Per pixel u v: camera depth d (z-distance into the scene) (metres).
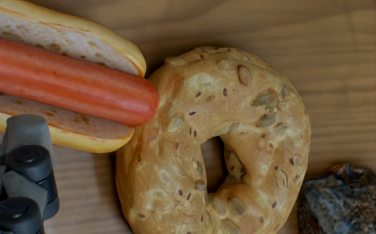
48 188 0.247
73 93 0.317
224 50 0.373
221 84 0.356
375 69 0.433
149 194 0.347
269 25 0.400
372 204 0.399
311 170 0.418
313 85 0.415
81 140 0.323
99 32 0.326
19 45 0.313
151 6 0.371
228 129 0.373
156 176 0.344
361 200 0.399
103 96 0.321
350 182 0.413
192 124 0.355
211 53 0.365
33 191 0.239
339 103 0.423
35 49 0.316
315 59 0.414
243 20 0.393
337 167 0.420
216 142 0.391
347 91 0.425
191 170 0.356
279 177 0.376
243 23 0.394
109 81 0.322
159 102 0.333
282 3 0.403
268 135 0.373
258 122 0.370
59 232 0.358
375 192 0.405
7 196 0.234
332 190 0.402
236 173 0.383
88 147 0.326
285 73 0.407
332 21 0.418
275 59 0.403
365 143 0.433
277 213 0.380
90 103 0.321
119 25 0.365
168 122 0.347
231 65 0.361
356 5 0.424
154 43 0.373
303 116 0.376
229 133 0.374
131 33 0.368
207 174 0.390
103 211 0.367
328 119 0.421
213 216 0.368
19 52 0.310
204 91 0.354
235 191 0.374
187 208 0.353
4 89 0.312
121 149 0.352
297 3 0.407
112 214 0.369
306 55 0.412
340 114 0.424
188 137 0.353
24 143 0.253
